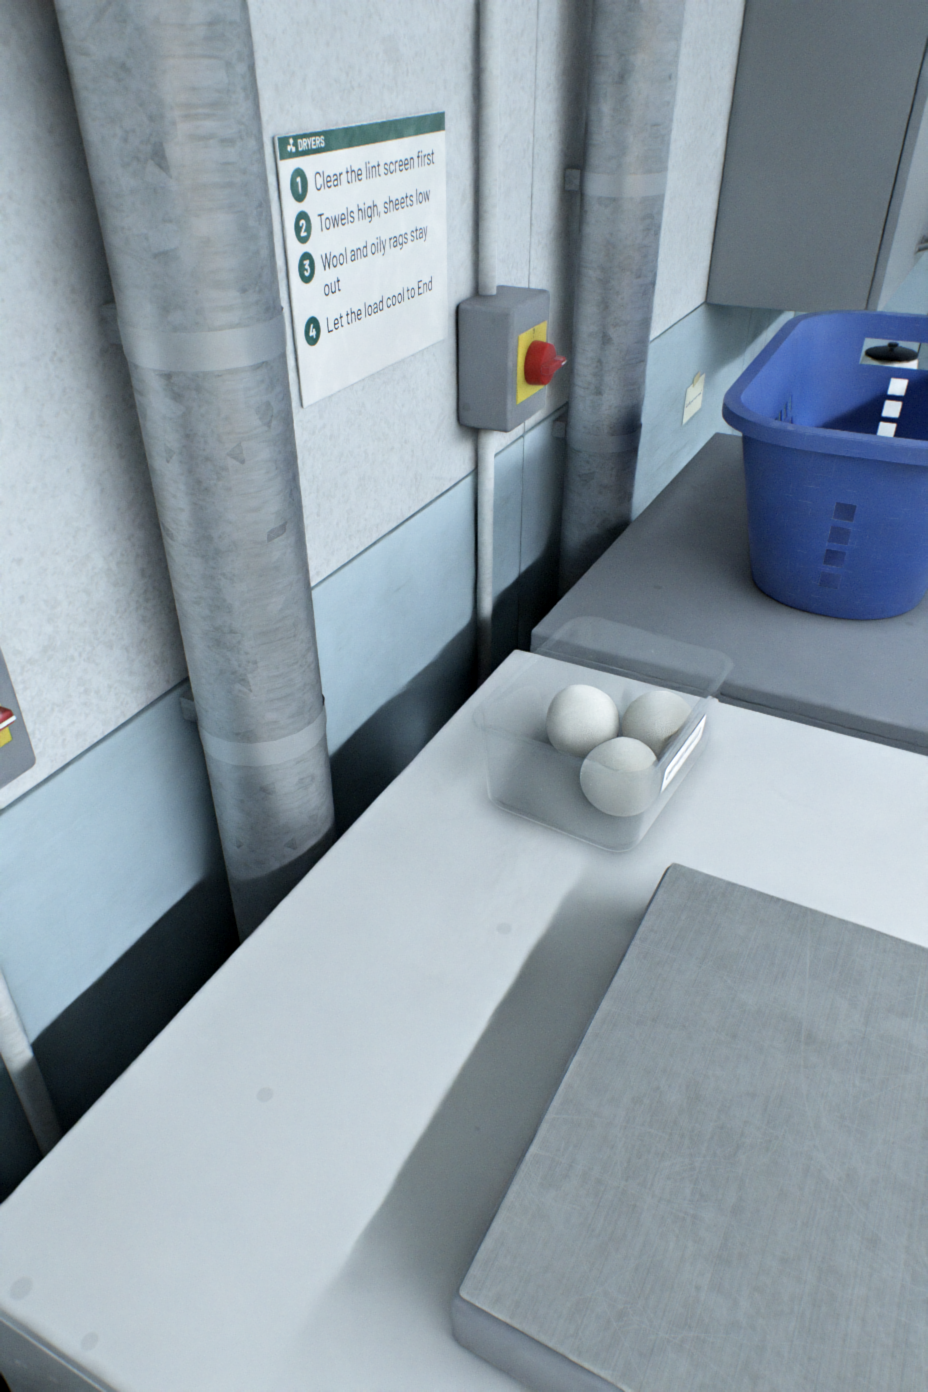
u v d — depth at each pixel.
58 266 0.609
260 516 0.662
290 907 0.755
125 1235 0.554
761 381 1.143
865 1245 0.498
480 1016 0.671
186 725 0.829
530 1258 0.493
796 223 1.736
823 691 0.991
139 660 0.759
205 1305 0.524
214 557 0.670
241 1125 0.607
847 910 0.748
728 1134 0.546
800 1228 0.504
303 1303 0.524
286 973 0.702
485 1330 0.479
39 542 0.648
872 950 0.652
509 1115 0.611
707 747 0.916
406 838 0.817
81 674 0.710
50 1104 0.771
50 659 0.681
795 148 1.683
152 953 0.871
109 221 0.568
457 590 1.234
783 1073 0.577
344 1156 0.590
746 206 1.759
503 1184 0.575
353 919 0.744
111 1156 0.592
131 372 0.627
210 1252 0.546
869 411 1.383
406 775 0.886
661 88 1.100
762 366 1.150
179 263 0.567
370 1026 0.665
